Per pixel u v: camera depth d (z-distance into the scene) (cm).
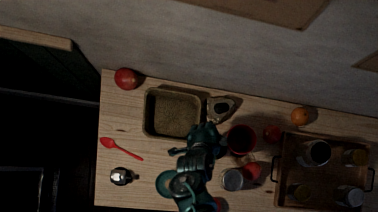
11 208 128.5
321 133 129.3
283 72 92.5
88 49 91.0
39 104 170.5
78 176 179.7
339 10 57.2
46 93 155.4
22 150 171.1
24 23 77.8
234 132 119.2
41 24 77.3
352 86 98.3
